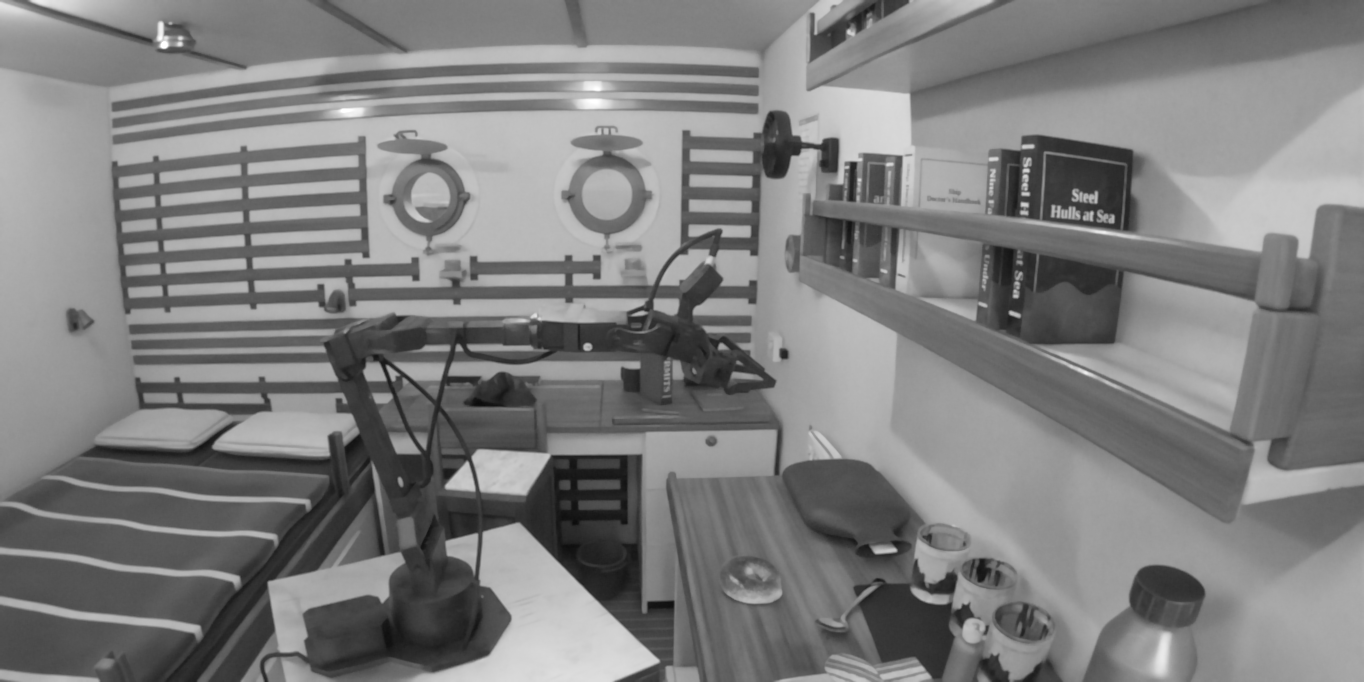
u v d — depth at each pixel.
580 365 2.668
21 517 1.515
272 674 1.373
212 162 2.312
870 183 1.079
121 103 2.183
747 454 2.228
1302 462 0.301
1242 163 0.467
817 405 1.853
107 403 2.277
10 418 1.740
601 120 2.446
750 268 2.625
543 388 2.554
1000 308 0.695
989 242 0.622
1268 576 0.435
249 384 2.546
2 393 1.709
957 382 1.056
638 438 2.205
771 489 1.299
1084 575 0.703
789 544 1.089
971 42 0.739
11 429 1.743
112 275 2.307
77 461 1.911
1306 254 0.408
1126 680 0.428
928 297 0.922
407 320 0.798
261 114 2.304
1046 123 0.778
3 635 1.053
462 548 1.118
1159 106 0.567
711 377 0.787
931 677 0.746
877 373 1.412
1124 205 0.608
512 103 2.394
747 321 2.664
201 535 1.586
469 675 0.801
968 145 0.992
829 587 0.961
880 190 1.083
